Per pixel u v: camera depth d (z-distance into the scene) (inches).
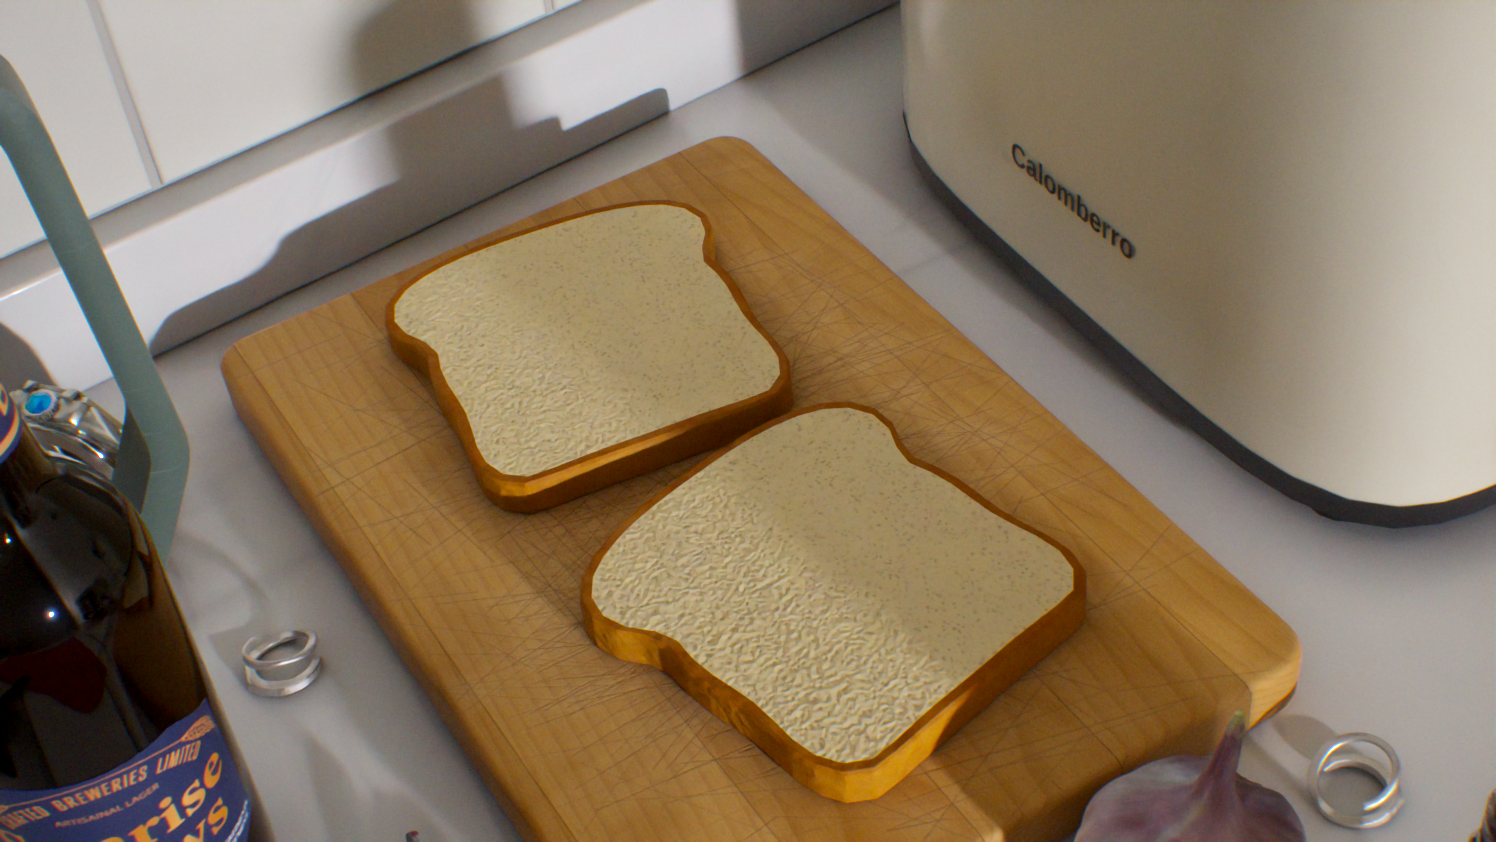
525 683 22.93
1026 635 22.12
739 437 24.64
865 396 25.70
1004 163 26.90
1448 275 21.57
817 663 22.10
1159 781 20.39
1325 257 22.06
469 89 29.23
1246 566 24.25
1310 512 24.76
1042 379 26.78
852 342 26.43
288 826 22.81
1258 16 21.22
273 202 28.35
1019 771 21.51
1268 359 23.55
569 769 22.04
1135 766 21.63
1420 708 22.61
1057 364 26.96
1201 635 22.57
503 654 23.25
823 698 21.76
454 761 23.24
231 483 26.74
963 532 23.25
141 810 19.22
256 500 26.48
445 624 23.65
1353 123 20.90
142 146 27.59
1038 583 22.62
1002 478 24.50
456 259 27.51
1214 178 22.90
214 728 19.87
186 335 28.70
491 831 22.53
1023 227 27.13
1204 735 22.03
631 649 22.82
